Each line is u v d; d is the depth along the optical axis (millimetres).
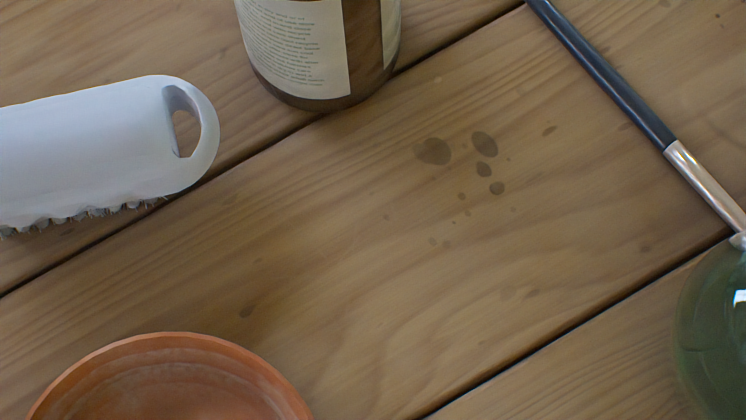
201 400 632
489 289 648
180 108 653
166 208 662
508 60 677
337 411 635
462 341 642
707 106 668
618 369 637
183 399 633
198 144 631
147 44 683
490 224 656
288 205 661
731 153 662
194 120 673
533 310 645
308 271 652
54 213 629
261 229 658
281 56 619
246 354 621
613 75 665
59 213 630
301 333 645
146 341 624
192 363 634
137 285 652
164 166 626
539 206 658
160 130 626
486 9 684
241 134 670
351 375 639
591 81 673
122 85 638
